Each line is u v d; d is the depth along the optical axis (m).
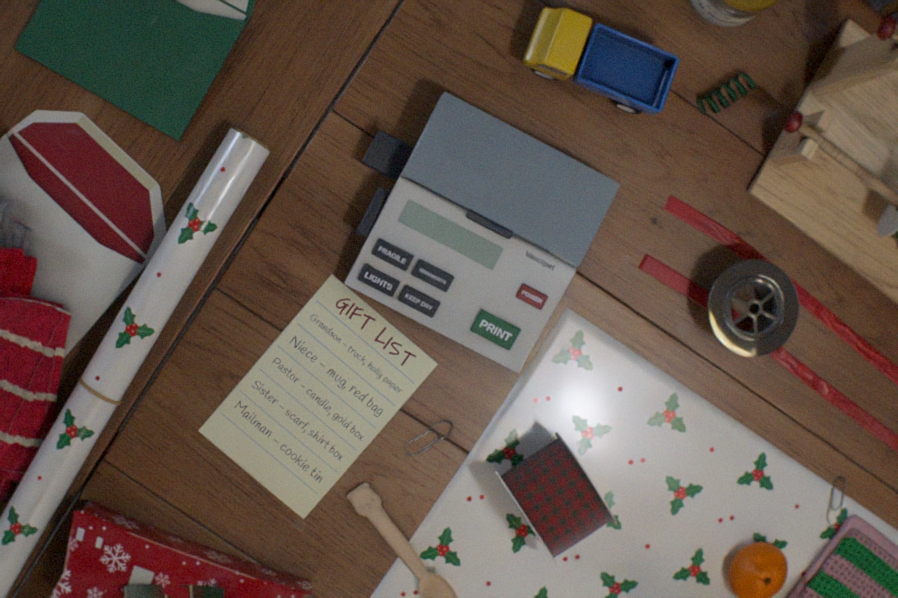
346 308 1.095
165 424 1.094
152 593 1.040
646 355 1.094
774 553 1.052
